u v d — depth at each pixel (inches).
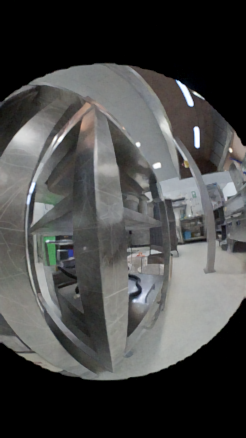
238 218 14.81
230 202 22.10
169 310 15.23
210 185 73.84
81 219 3.44
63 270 17.10
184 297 17.68
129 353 4.43
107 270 2.79
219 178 70.33
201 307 9.14
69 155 10.11
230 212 22.77
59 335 9.53
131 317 7.35
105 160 3.69
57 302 16.10
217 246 46.14
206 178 90.59
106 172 3.58
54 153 9.60
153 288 12.63
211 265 22.81
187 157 31.80
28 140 2.08
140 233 147.76
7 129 1.97
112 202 3.53
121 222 3.78
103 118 4.86
